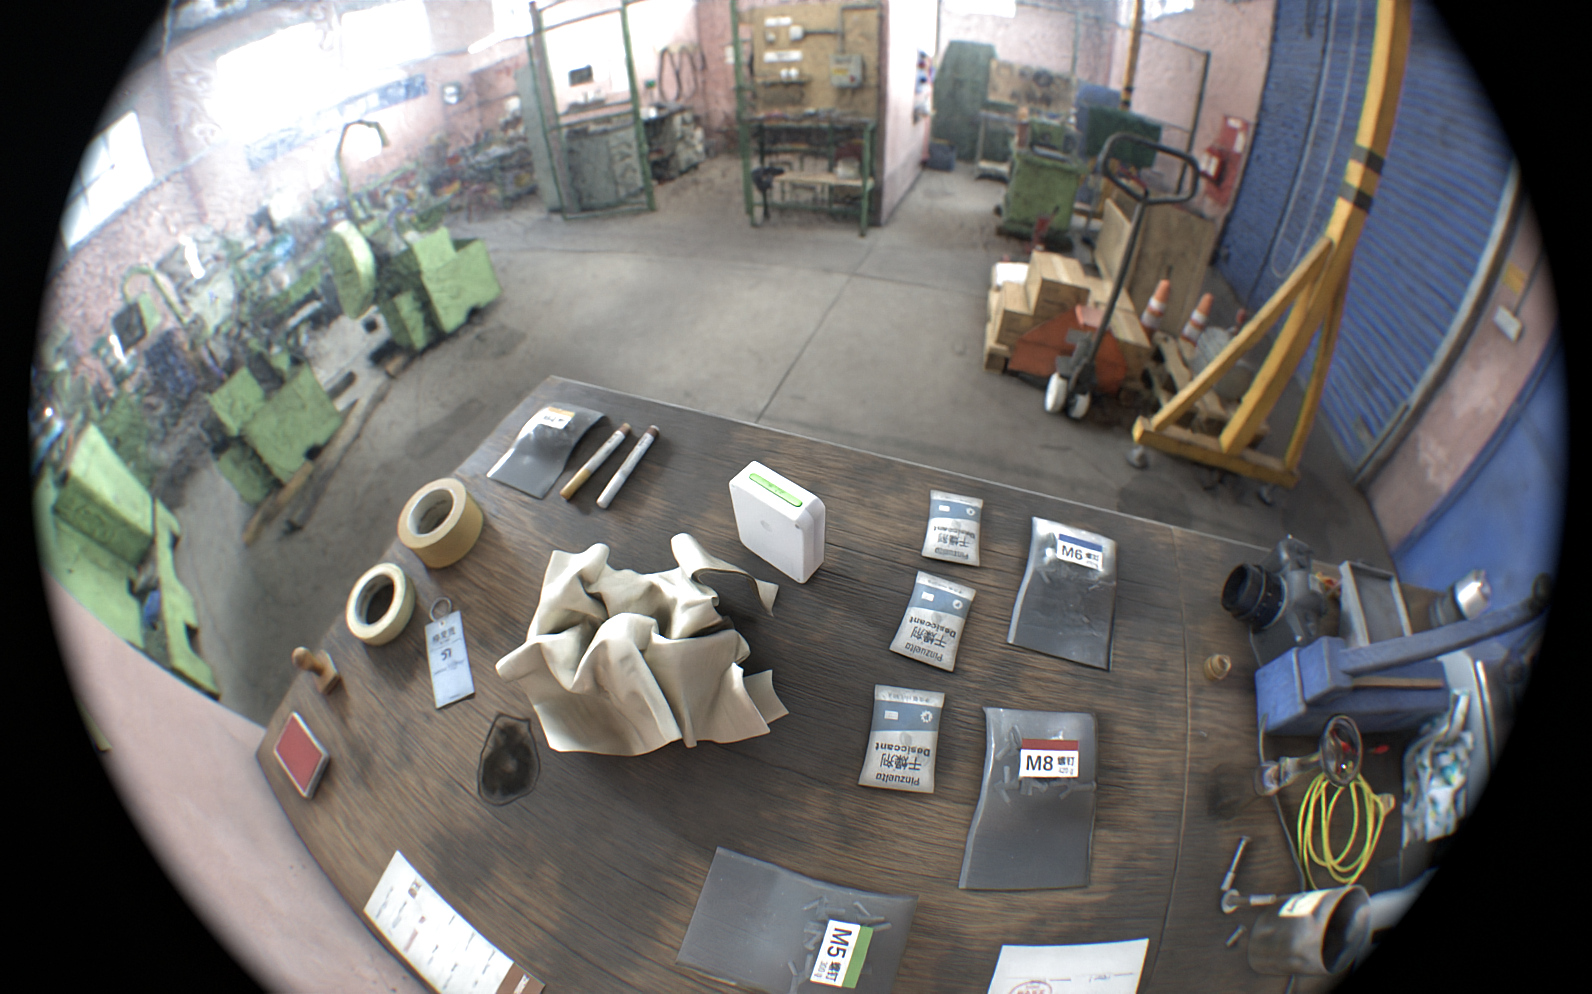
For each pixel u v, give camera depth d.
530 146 3.975
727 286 2.806
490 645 0.413
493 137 7.197
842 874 0.272
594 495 0.565
